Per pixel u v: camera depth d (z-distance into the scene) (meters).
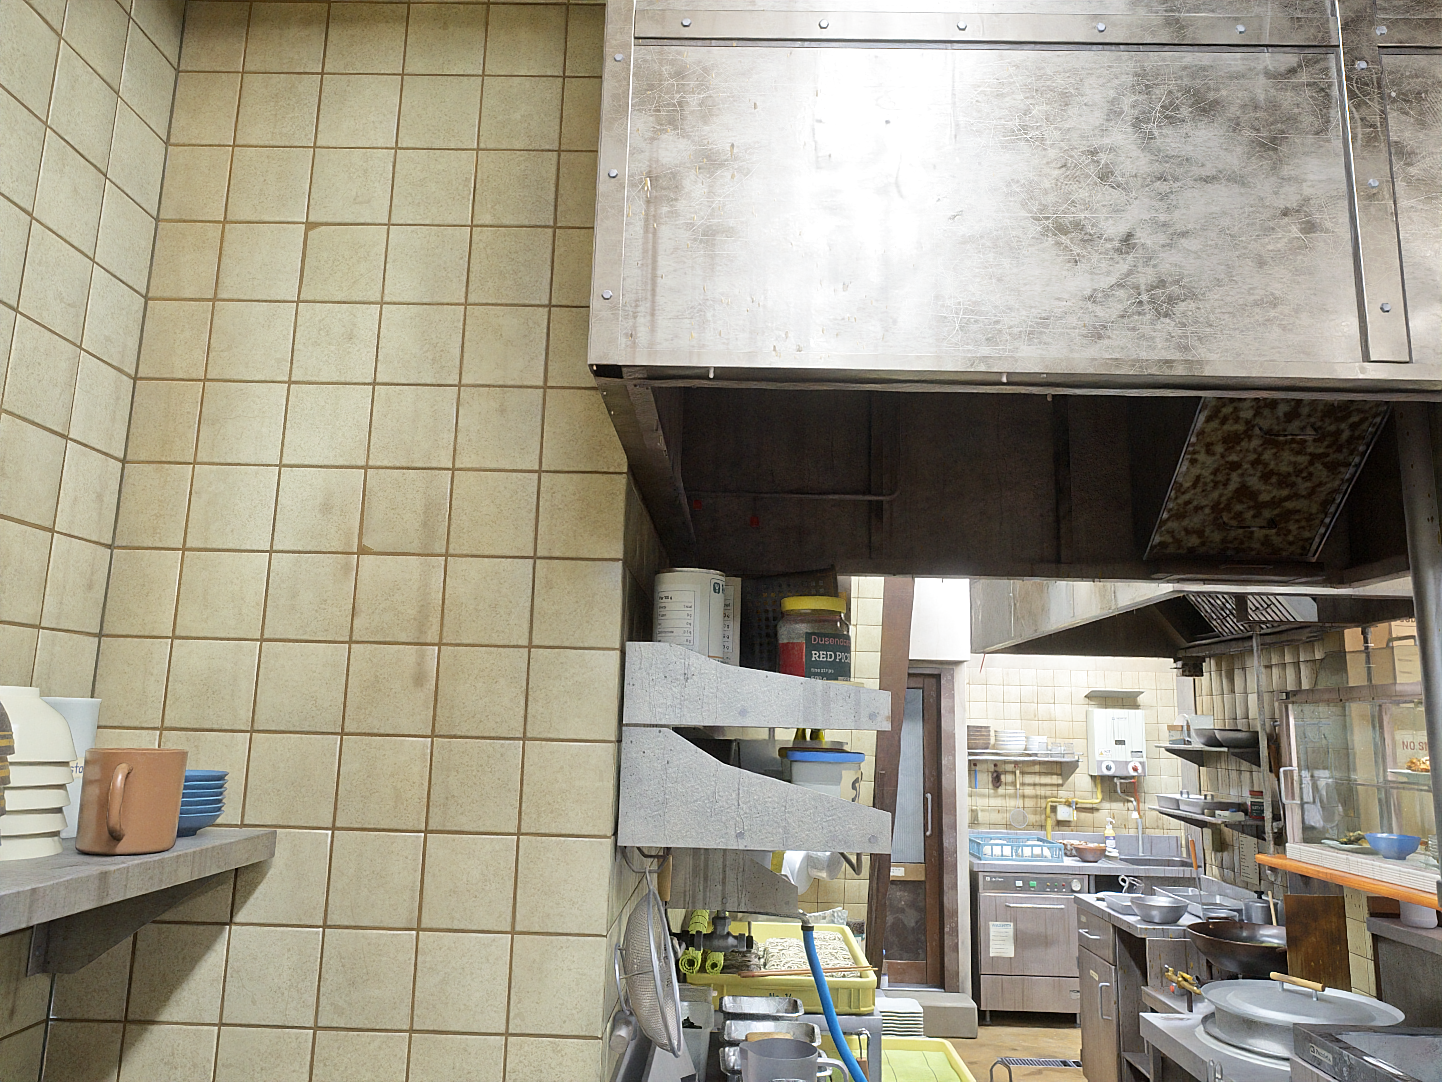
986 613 4.245
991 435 2.033
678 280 0.862
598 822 1.102
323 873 1.098
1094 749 5.914
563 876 1.093
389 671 1.136
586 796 1.108
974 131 0.883
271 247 1.232
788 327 0.853
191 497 1.178
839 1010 2.232
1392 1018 2.686
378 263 1.226
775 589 1.538
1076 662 6.133
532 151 1.251
